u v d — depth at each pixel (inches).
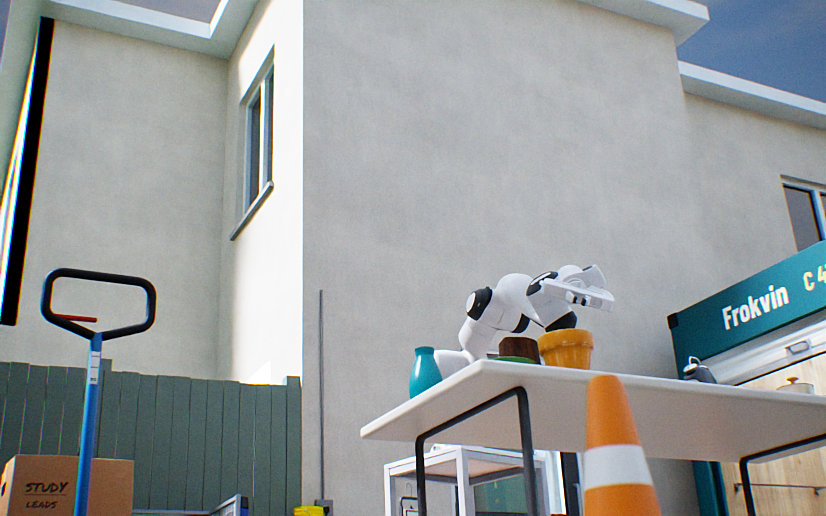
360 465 234.96
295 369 242.12
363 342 248.34
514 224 286.73
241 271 302.37
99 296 304.97
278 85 293.61
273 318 264.93
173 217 326.89
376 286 256.59
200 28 349.49
